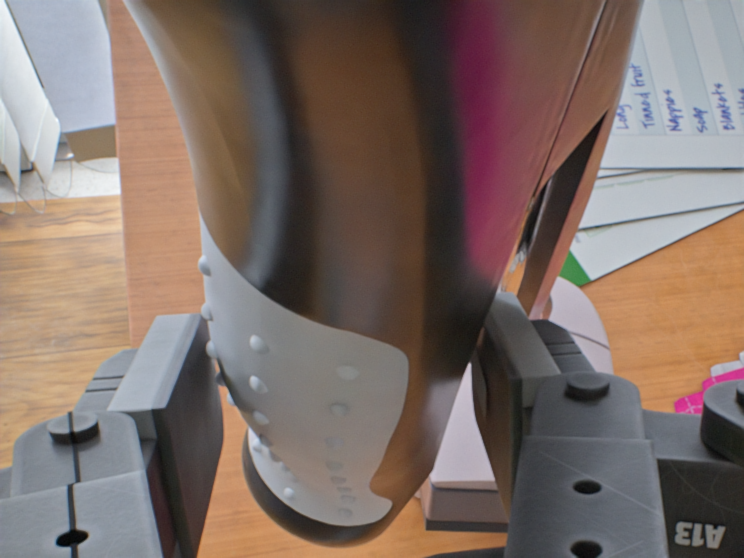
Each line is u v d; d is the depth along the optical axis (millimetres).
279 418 124
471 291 105
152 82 379
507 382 110
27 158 1147
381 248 83
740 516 100
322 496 170
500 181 84
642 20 434
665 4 441
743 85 428
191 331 125
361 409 117
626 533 67
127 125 369
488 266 104
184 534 110
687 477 99
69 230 1151
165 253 349
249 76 59
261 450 175
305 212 79
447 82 60
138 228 351
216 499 315
